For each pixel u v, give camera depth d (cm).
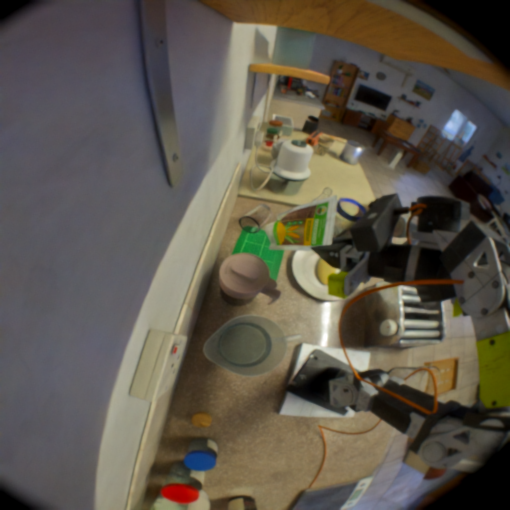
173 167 14.1
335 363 36.1
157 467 22.3
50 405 5.3
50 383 5.8
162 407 25.9
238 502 14.2
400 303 32.9
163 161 13.4
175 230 20.3
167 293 22.5
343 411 29.3
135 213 12.1
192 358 39.1
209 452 22.3
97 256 9.4
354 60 207.0
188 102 13.0
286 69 25.5
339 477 18.2
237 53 17.8
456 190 239.2
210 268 45.9
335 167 80.6
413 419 9.8
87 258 8.6
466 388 73.2
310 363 36.4
